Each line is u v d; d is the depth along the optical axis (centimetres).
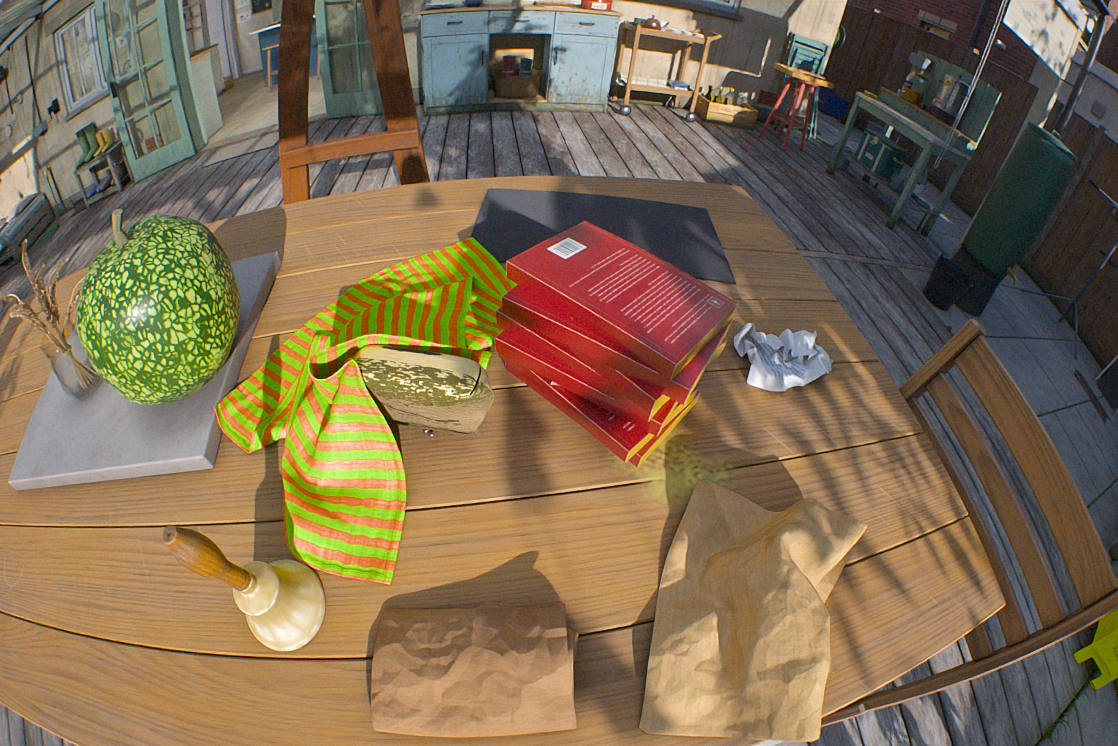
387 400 35.8
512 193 72.0
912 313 207.2
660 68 329.0
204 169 237.3
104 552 27.6
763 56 324.9
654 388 36.4
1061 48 101.2
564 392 43.2
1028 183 151.4
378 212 66.1
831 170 316.6
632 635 34.2
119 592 26.1
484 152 249.9
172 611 27.2
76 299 29.7
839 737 88.7
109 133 186.6
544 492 40.9
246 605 25.4
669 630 33.4
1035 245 292.6
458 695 27.7
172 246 27.7
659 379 35.4
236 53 452.4
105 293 23.1
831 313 63.8
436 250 60.3
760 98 362.8
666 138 300.2
